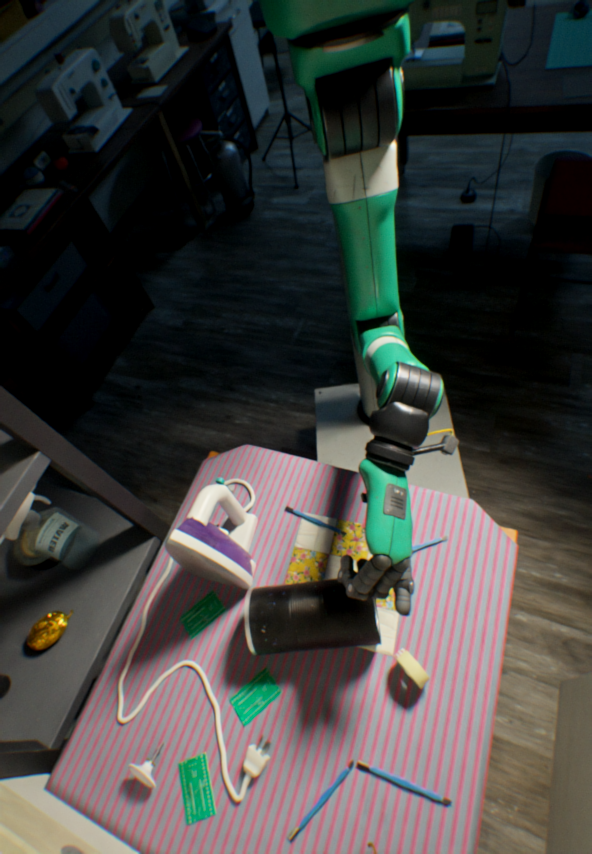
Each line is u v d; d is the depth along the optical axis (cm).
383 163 70.2
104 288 272.1
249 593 76.4
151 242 308.6
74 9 237.2
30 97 238.4
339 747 70.1
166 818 70.1
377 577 58.5
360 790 66.9
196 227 306.5
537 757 131.9
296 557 86.6
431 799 64.7
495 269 231.3
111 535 101.2
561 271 221.7
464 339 213.1
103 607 93.0
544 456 176.7
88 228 231.6
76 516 105.7
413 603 78.3
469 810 63.3
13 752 73.9
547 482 171.4
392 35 56.1
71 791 74.7
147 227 319.2
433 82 185.8
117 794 73.1
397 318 93.1
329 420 170.4
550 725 135.0
